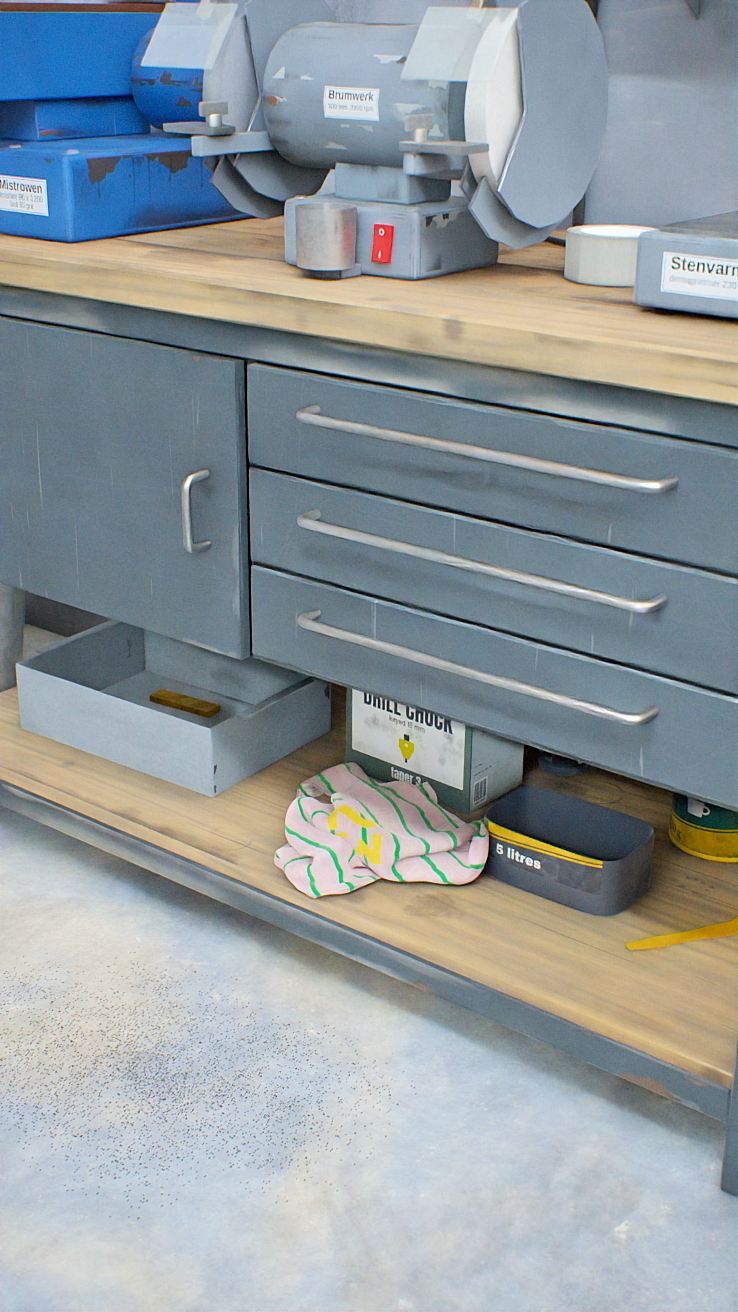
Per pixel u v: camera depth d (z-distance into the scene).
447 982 1.744
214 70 1.680
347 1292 1.466
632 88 1.955
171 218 1.958
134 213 1.909
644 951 1.748
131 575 1.842
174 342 1.704
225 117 1.696
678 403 1.363
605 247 1.599
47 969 1.947
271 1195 1.583
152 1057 1.786
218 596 1.764
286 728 2.175
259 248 1.836
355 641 1.606
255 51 1.692
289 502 1.653
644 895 1.859
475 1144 1.659
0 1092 1.727
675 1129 1.685
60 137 1.993
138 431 1.762
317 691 2.217
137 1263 1.496
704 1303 1.459
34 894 2.109
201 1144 1.653
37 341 1.819
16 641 2.665
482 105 1.494
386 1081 1.753
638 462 1.388
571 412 1.430
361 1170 1.619
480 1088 1.744
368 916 1.808
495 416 1.465
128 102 2.068
